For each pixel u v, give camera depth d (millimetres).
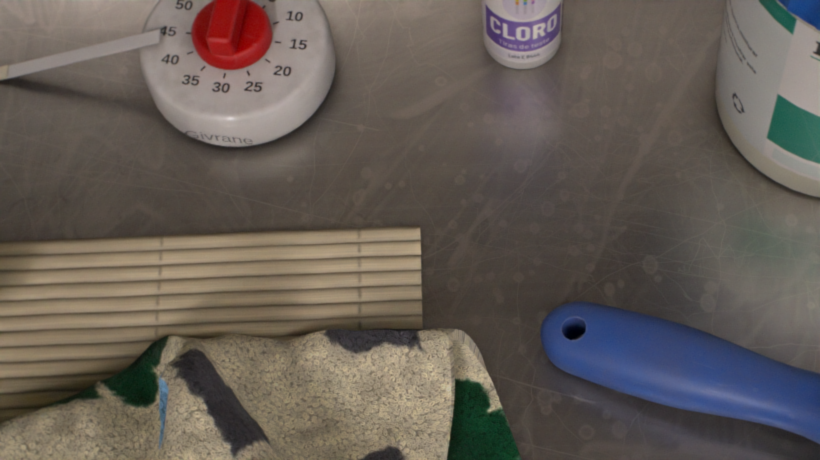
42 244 586
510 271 584
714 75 619
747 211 594
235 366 549
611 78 618
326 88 606
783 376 532
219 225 593
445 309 578
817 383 529
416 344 541
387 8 633
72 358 567
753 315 576
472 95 616
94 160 605
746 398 532
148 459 524
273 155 605
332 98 615
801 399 527
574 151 605
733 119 589
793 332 573
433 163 603
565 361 553
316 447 538
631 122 610
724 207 594
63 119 612
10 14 633
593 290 580
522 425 559
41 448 514
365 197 597
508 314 577
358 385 548
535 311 577
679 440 556
